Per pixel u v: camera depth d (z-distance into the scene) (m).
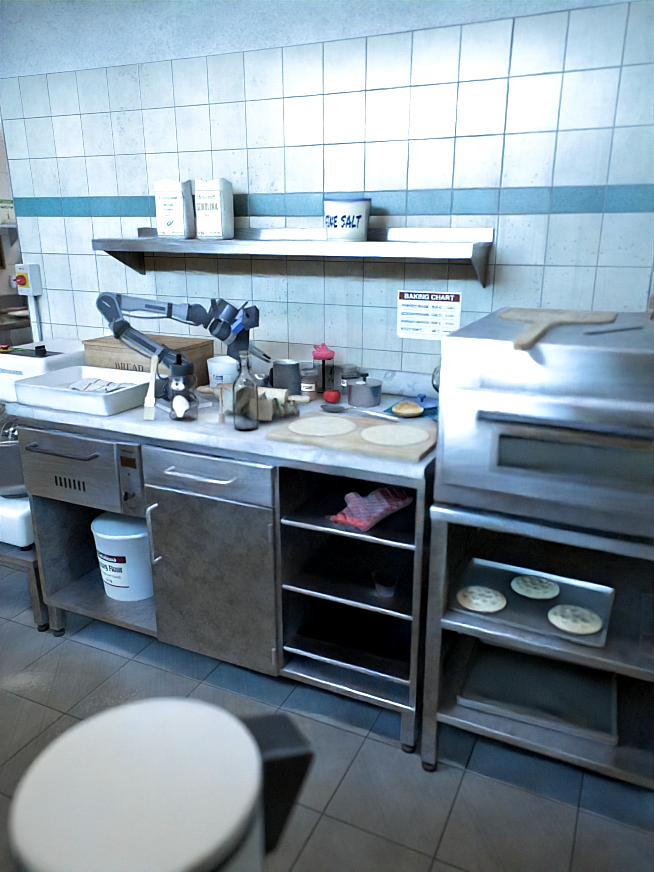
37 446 2.233
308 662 2.105
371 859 1.644
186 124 2.456
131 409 2.179
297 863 1.633
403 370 2.355
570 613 1.736
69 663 2.372
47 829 0.909
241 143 2.385
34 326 3.053
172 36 2.386
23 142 2.794
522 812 1.775
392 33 2.078
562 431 1.436
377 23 2.086
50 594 2.484
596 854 1.662
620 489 1.417
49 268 2.921
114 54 2.504
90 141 2.653
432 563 1.716
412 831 1.718
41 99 2.697
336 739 2.020
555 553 2.106
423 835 1.708
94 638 2.513
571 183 1.977
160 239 2.401
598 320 1.737
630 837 1.708
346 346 2.423
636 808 1.791
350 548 2.212
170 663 2.368
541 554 2.099
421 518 1.728
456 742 2.009
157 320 2.751
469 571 1.988
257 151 2.367
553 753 1.718
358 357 2.415
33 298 2.982
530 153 2.002
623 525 1.477
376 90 2.141
